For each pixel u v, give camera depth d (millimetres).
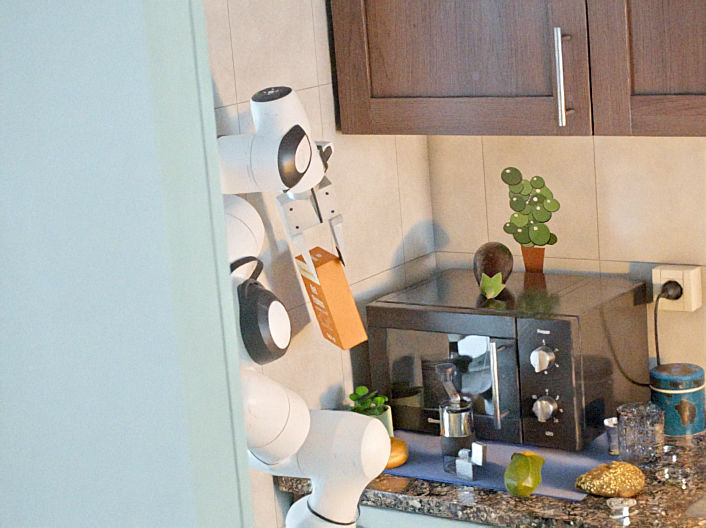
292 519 2529
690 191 3033
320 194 2712
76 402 600
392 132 2986
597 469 2725
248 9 2824
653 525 2556
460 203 3327
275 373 2943
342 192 3094
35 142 576
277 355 2253
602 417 2957
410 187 3297
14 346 572
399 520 2858
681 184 3040
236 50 2802
